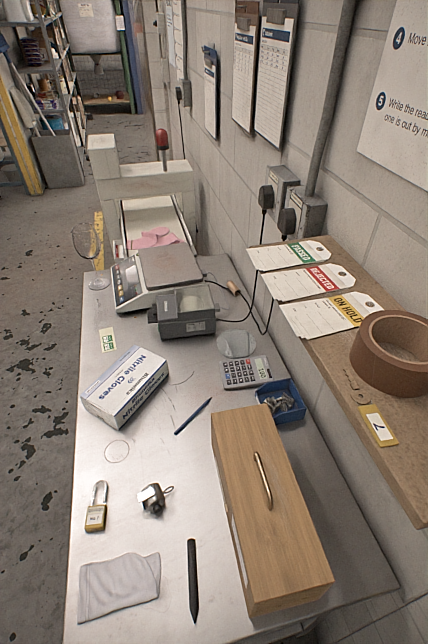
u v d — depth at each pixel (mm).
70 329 2391
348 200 621
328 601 633
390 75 482
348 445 771
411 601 653
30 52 3772
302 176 769
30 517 1528
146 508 721
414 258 495
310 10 645
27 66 3881
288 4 683
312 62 663
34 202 3897
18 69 3721
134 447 848
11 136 3608
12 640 1246
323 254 637
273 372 1015
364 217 586
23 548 1444
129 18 5900
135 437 868
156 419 904
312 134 702
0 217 3630
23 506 1561
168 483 785
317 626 1209
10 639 1248
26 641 1243
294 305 533
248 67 919
